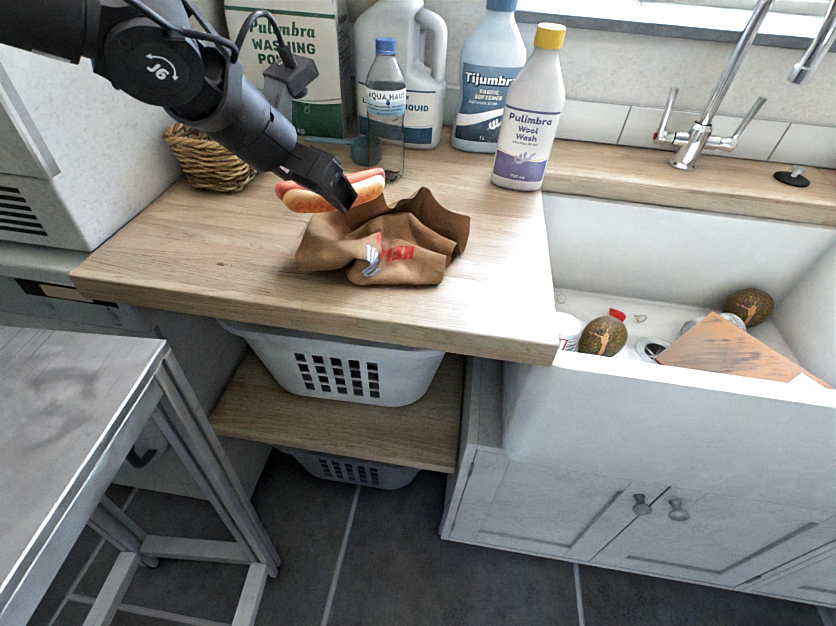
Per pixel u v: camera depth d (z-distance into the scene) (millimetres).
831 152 857
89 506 408
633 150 894
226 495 721
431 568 1111
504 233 639
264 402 925
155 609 1016
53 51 263
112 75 282
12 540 346
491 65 731
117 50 271
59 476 385
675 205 806
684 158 826
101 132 544
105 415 431
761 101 753
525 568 1123
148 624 995
